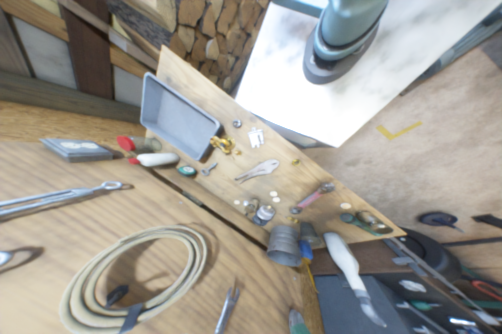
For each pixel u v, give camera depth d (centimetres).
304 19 28.4
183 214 43.7
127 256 27.6
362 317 40.6
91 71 62.6
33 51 49.7
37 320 17.5
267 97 38.9
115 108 75.0
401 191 103.0
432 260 80.6
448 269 75.1
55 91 55.4
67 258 22.8
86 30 52.4
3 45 44.4
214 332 26.5
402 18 24.5
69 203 28.6
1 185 24.8
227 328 28.2
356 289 32.4
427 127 78.4
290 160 40.4
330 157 106.2
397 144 87.6
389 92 30.3
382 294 42.0
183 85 38.2
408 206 107.7
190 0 43.0
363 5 17.0
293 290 46.5
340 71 28.3
